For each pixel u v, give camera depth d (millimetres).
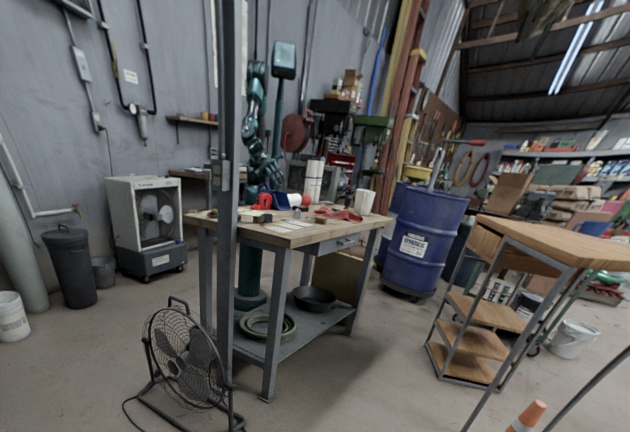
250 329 1819
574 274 1539
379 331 2540
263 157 1491
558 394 2212
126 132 2437
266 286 2972
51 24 1932
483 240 1670
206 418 1662
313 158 3670
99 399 1691
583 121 8706
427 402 1938
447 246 2691
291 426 1676
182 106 2681
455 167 10527
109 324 2268
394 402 1901
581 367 2595
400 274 2932
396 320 2739
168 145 2759
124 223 2513
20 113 1951
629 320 3691
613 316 3765
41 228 2303
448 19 5981
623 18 6474
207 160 3169
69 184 2305
